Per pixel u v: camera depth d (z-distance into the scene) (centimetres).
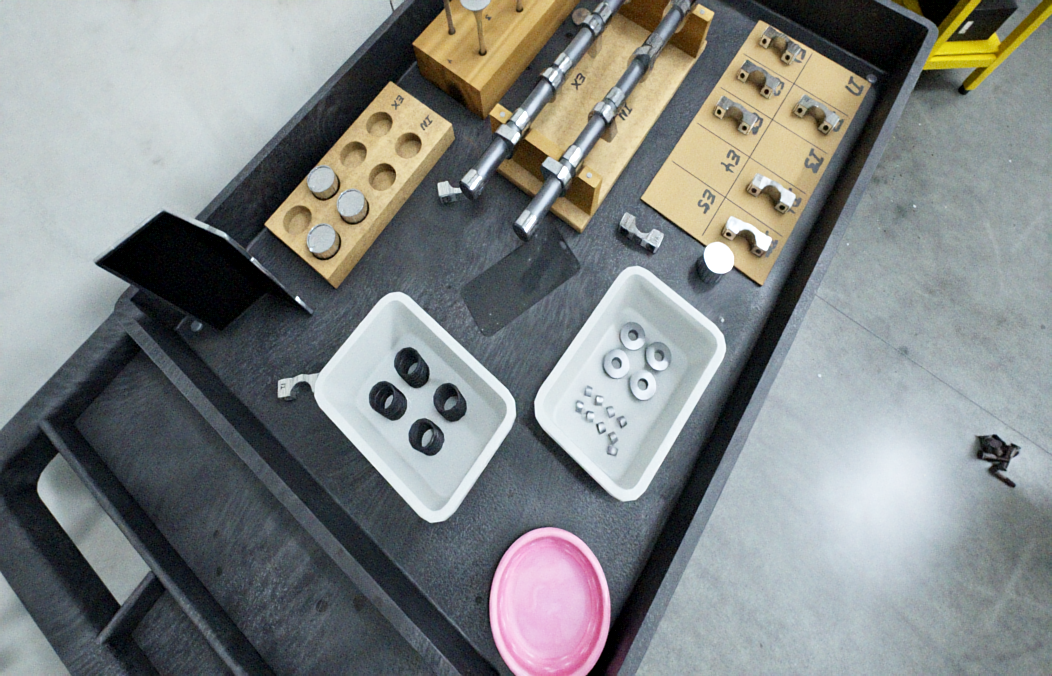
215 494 43.8
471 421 48.8
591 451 47.6
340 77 55.5
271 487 40.9
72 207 42.8
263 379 50.8
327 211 54.5
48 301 44.9
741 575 114.2
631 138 58.5
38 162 39.1
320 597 40.9
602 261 54.6
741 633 110.4
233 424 43.2
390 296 47.0
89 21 37.5
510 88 62.9
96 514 62.3
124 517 40.8
